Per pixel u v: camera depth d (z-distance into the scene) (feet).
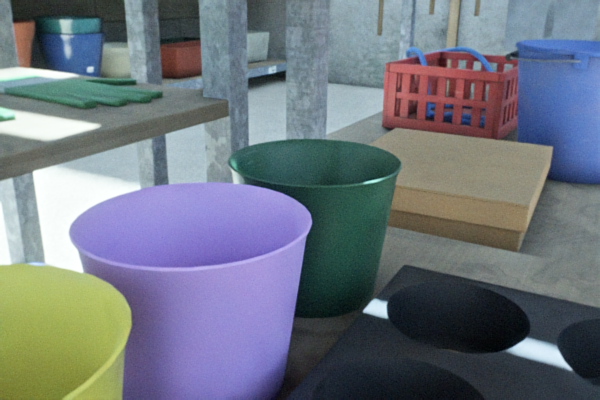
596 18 9.213
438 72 4.830
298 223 1.271
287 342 1.251
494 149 3.673
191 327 1.053
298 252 1.157
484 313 1.487
